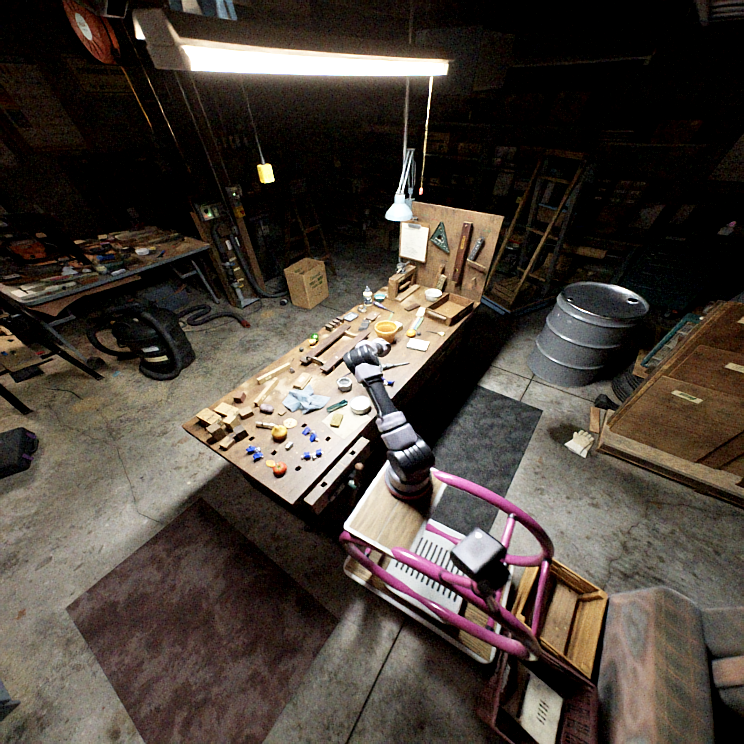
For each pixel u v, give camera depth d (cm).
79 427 257.6
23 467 228.2
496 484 221.5
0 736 142.0
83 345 336.4
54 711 146.9
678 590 178.0
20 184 348.5
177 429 255.9
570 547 192.0
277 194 513.8
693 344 192.8
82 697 149.5
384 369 186.9
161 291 392.6
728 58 278.9
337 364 190.1
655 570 184.4
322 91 459.6
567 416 266.6
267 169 144.9
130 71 378.8
